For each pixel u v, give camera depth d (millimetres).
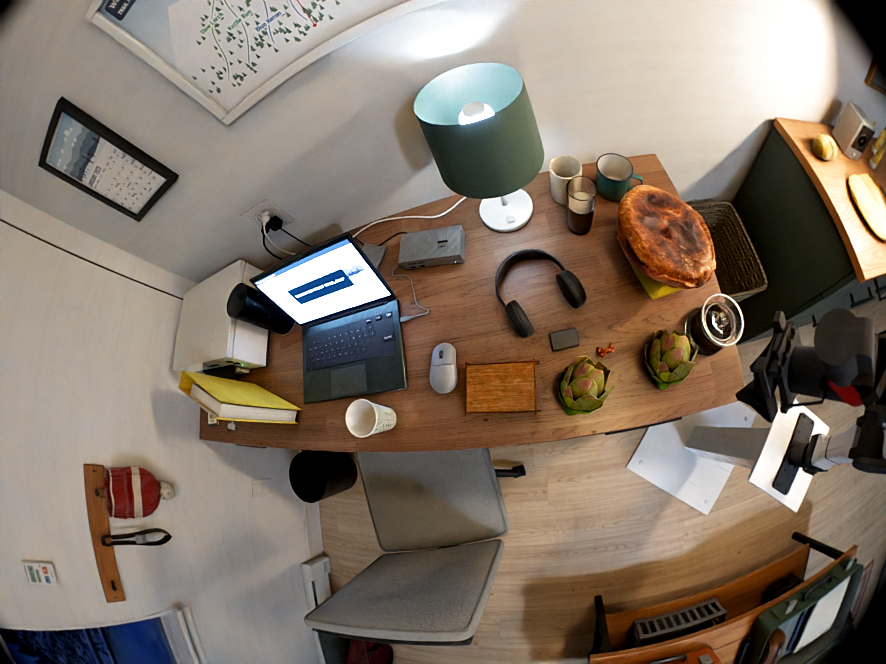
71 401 552
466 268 730
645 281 552
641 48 344
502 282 685
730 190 676
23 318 408
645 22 285
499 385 597
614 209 616
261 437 860
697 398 454
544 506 1130
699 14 211
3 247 314
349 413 637
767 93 287
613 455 1075
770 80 248
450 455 907
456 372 652
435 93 480
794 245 439
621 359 542
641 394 508
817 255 348
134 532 604
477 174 483
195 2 215
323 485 1483
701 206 720
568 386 502
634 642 605
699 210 742
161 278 967
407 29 373
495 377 604
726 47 247
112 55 221
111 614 366
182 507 847
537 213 693
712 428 783
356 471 1502
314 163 666
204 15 246
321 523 1511
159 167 525
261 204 767
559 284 598
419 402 690
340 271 691
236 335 817
